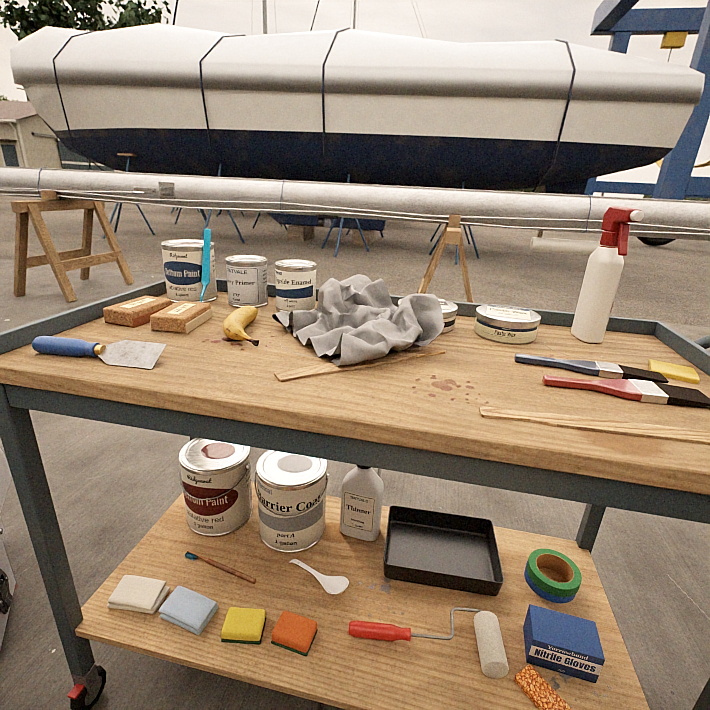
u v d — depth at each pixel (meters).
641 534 1.455
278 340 0.756
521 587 0.959
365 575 0.969
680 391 0.608
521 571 0.999
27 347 0.675
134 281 4.480
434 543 1.063
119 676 0.971
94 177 3.575
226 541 1.041
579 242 3.019
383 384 0.610
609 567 1.319
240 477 1.037
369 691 0.748
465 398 0.581
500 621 0.881
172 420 0.585
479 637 0.812
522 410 0.557
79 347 0.637
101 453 1.732
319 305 0.822
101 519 1.405
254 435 0.565
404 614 0.886
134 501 1.488
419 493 1.596
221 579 0.942
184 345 0.714
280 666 0.780
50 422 1.926
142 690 0.947
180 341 0.730
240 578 0.947
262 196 3.326
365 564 0.997
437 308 0.736
